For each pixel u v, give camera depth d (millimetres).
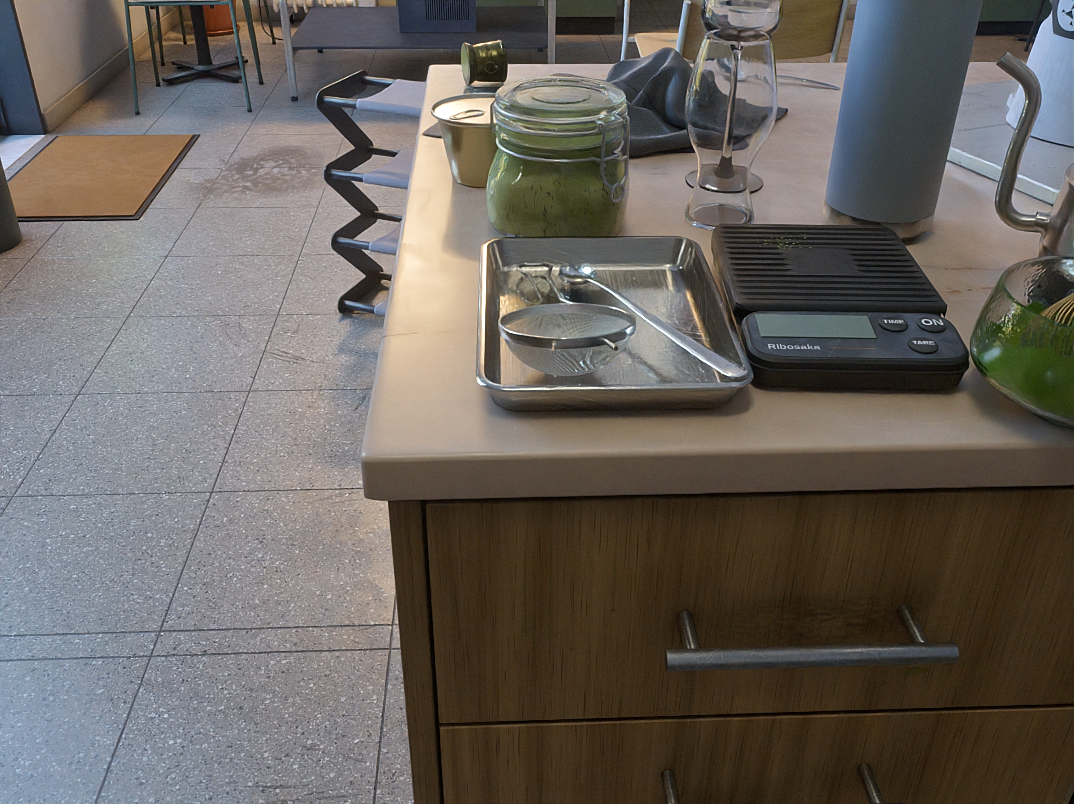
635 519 554
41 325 2742
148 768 1542
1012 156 643
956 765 673
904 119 703
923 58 681
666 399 552
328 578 1902
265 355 2613
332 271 3046
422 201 825
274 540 1993
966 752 667
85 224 3338
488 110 846
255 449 2256
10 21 3890
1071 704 652
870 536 568
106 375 2522
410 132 4194
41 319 2771
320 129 4219
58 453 2238
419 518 547
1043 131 925
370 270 2910
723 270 655
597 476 533
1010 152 643
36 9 4077
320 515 2060
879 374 567
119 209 3422
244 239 3244
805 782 675
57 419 2353
